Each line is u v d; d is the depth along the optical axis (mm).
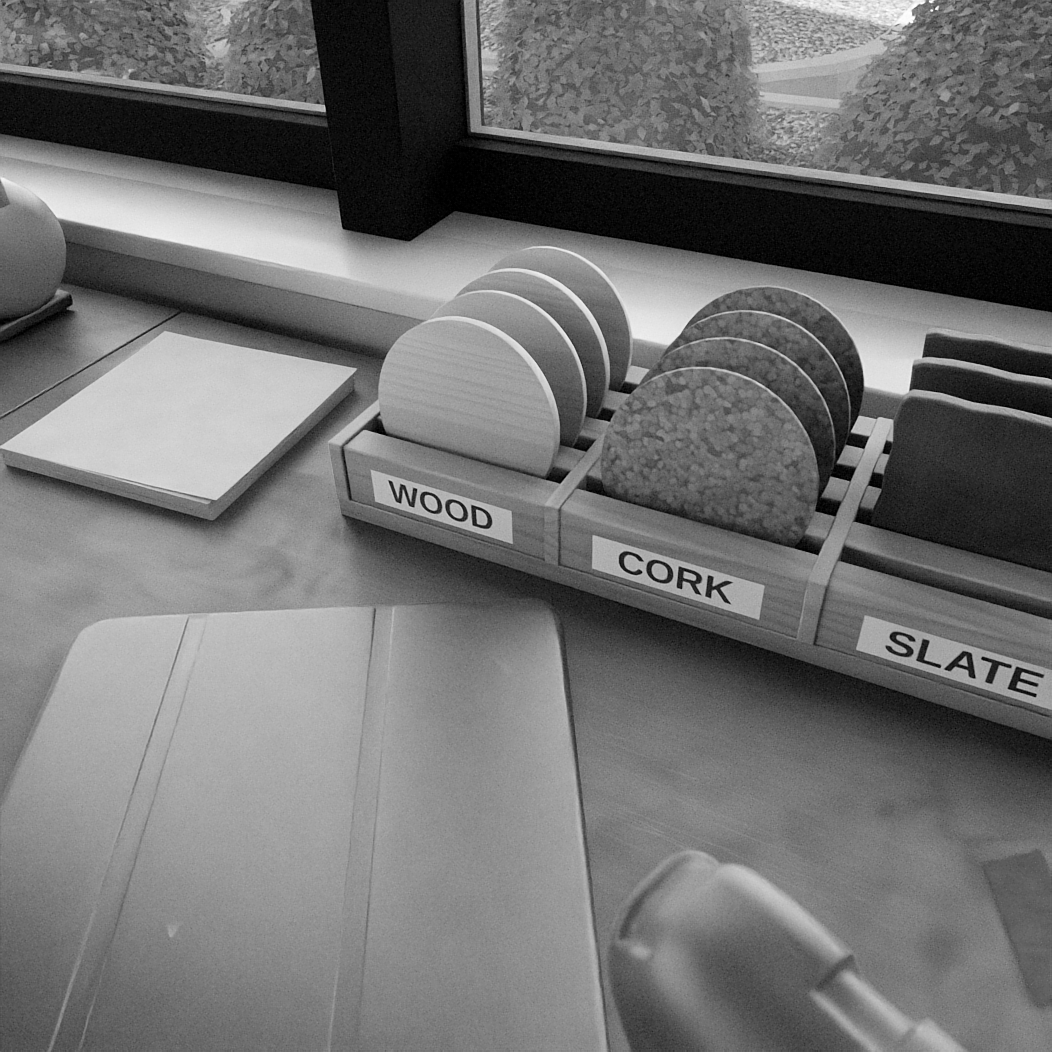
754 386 419
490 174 723
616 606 470
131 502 546
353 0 624
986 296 610
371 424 521
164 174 840
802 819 375
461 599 477
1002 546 418
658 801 383
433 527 503
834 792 384
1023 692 393
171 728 405
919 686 416
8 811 374
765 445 427
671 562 441
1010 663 388
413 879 347
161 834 364
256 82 3896
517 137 724
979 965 328
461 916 335
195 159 847
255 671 428
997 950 332
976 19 2946
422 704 411
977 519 417
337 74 660
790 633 433
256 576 494
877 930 339
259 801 375
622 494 468
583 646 450
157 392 615
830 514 460
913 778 388
